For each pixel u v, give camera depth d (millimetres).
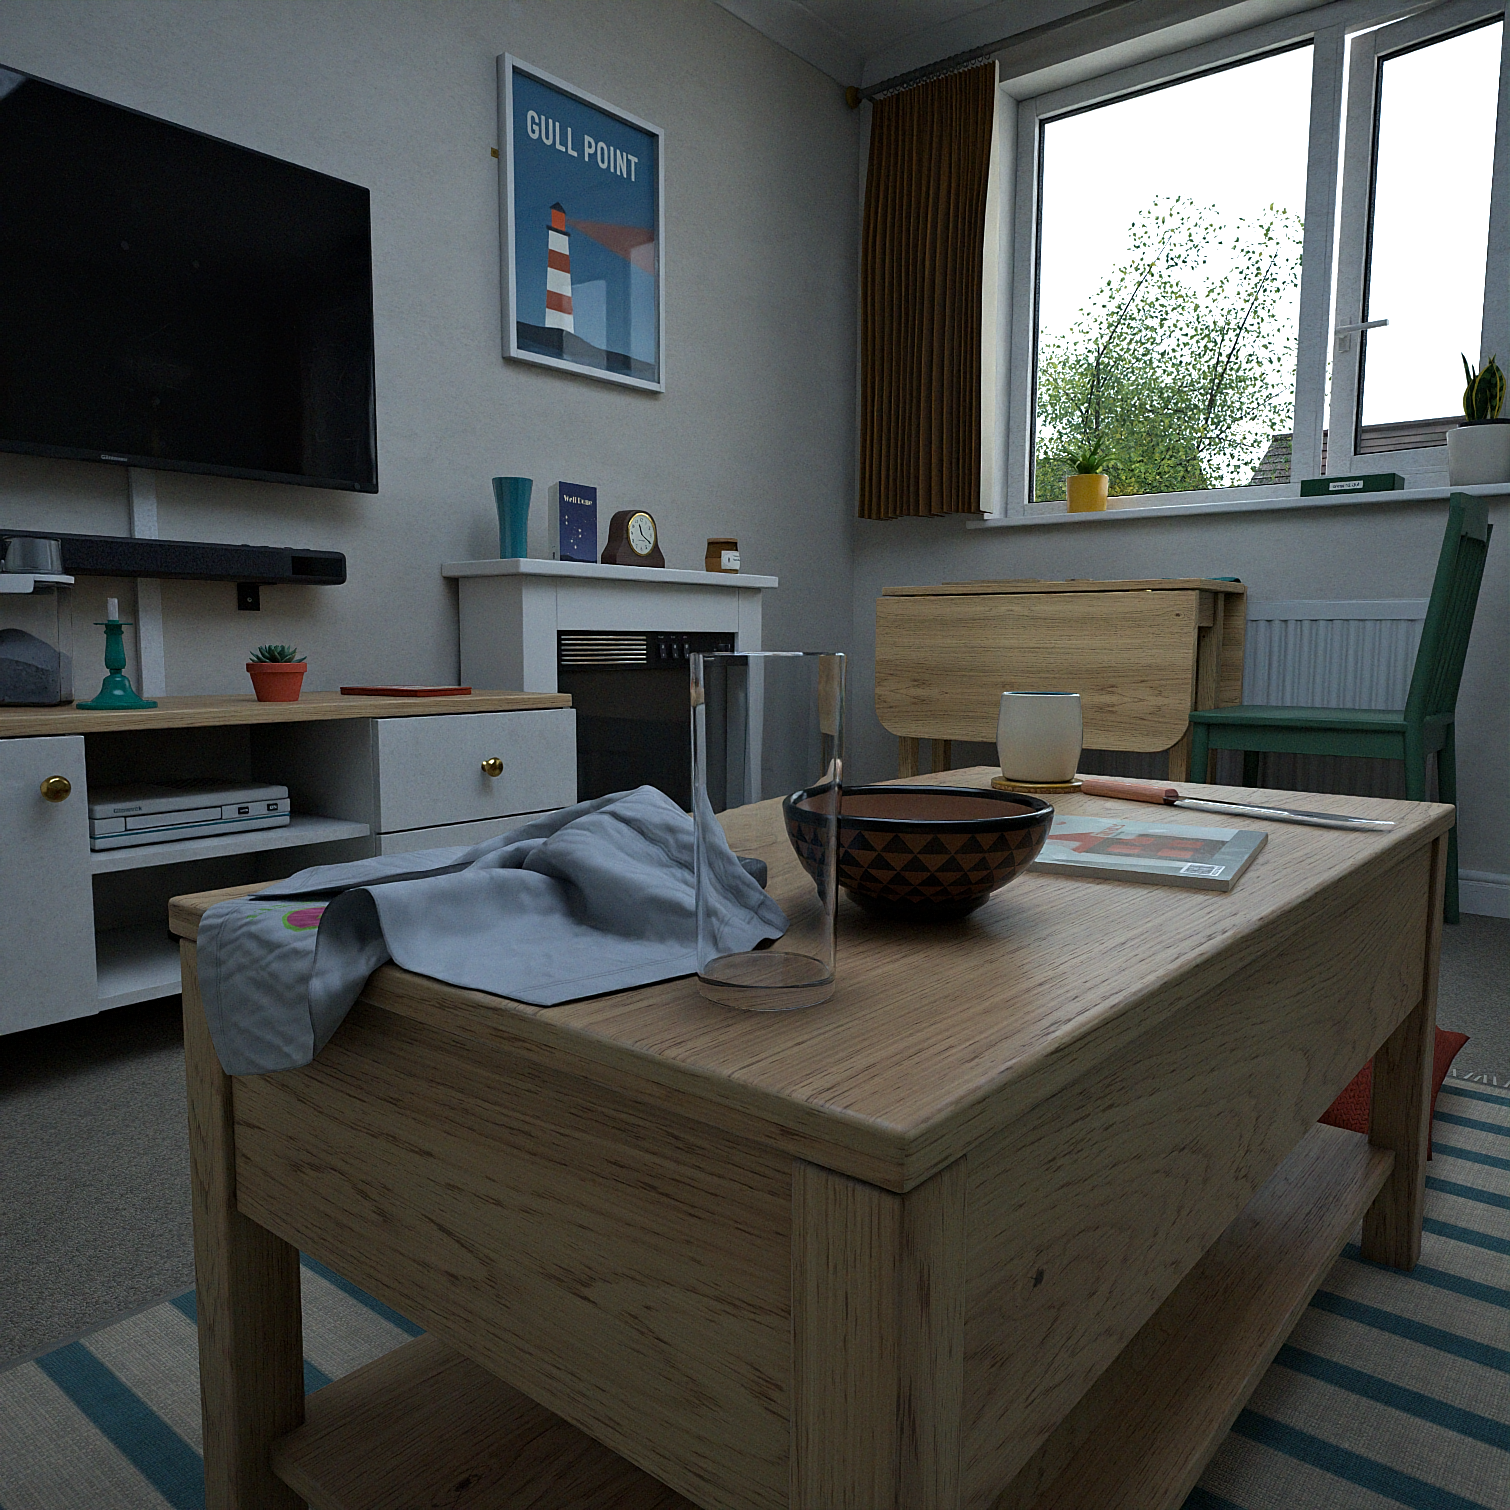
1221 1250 930
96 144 1826
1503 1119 1475
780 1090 393
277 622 2186
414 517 2397
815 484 3434
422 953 541
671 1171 441
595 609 2492
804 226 3309
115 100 1911
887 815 705
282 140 2130
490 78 2465
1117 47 2994
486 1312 525
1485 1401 926
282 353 2080
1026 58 3133
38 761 1469
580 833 625
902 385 3327
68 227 1803
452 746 1949
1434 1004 1109
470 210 2450
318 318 2127
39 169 1768
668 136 2875
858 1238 379
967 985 513
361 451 2212
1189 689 2516
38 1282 1090
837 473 3514
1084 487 3105
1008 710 1181
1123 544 3066
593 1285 476
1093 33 3013
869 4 3110
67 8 1849
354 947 553
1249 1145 684
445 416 2438
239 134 2069
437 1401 741
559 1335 493
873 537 3559
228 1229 673
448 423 2445
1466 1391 938
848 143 3440
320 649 2257
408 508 2385
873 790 709
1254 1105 686
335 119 2205
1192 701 2524
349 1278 599
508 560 2311
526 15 2525
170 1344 991
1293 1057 747
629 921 585
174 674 2048
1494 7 2601
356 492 2293
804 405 3367
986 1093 399
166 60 1967
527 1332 507
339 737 1908
